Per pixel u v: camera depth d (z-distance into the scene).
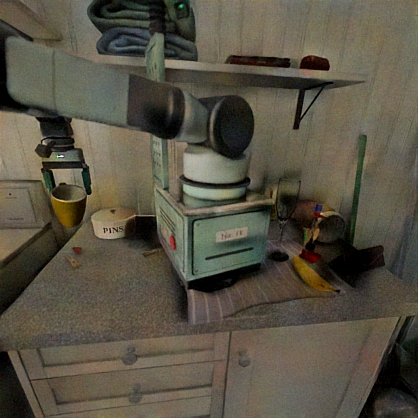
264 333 0.585
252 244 0.518
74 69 0.307
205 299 0.545
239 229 0.485
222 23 0.798
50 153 0.554
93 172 0.930
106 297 0.543
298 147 1.003
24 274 0.753
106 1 0.602
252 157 0.993
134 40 0.634
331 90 0.930
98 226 0.799
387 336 0.658
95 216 0.824
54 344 0.459
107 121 0.350
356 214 1.066
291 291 0.582
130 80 0.341
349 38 0.867
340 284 0.615
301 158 1.024
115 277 0.614
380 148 1.055
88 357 0.548
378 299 0.567
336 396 0.759
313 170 1.053
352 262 0.648
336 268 0.676
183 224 0.442
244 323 0.506
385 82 0.946
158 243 0.795
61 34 0.753
